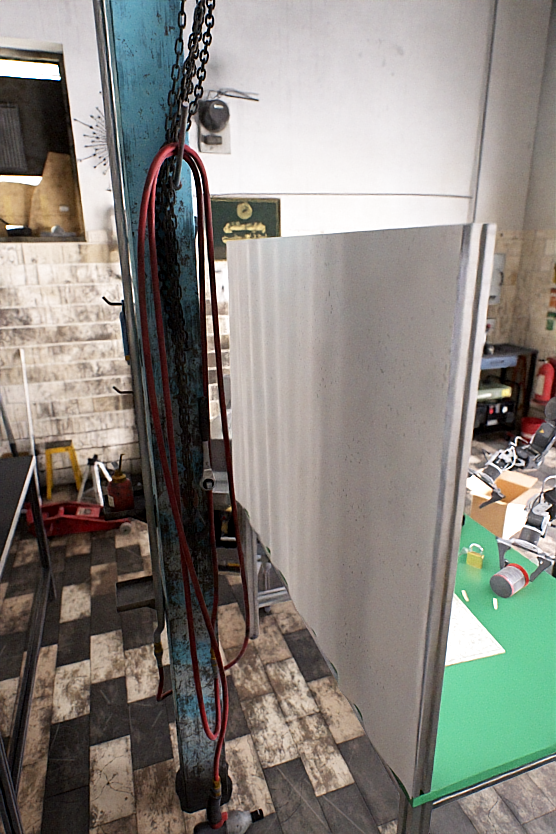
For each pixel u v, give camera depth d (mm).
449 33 3985
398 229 795
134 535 3288
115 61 1012
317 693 2105
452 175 4348
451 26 3974
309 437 1276
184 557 1199
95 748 1884
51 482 3944
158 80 1044
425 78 4028
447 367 715
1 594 2738
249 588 2306
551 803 1680
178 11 1020
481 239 677
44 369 3720
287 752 1860
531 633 1399
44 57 3361
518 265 4820
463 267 680
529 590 1574
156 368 1216
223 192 3784
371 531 996
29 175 3526
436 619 854
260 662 2267
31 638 2128
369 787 1736
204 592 1448
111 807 1684
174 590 1413
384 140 4066
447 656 1319
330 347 1094
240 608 2609
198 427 1295
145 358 1064
